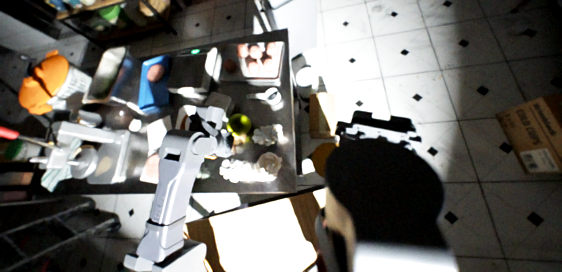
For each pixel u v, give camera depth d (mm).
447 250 67
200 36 2235
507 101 1309
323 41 1811
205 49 882
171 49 2286
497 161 1222
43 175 923
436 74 1474
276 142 693
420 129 1384
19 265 1181
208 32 2224
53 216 1568
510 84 1336
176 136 355
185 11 2444
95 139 784
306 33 1585
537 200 1122
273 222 648
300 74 1441
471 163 1251
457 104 1376
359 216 81
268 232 642
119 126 903
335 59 1722
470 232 1148
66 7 2032
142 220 1687
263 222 655
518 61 1368
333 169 101
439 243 69
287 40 823
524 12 1460
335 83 1651
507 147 1232
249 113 757
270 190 646
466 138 1300
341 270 101
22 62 3027
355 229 77
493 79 1371
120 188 793
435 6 1649
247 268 624
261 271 612
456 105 1376
